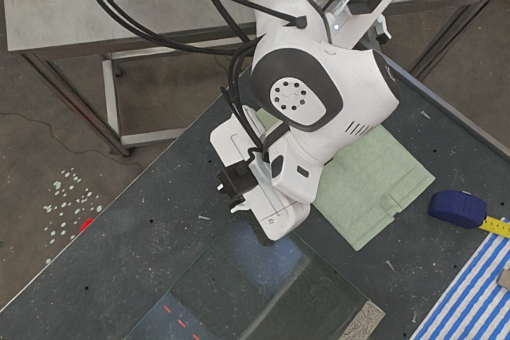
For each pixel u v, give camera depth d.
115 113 1.496
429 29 1.788
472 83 1.731
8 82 1.658
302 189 0.508
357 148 0.734
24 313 0.656
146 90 1.672
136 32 0.484
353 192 0.712
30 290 0.664
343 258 0.694
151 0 0.870
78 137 1.612
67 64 1.687
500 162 0.747
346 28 0.668
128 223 0.696
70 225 1.527
